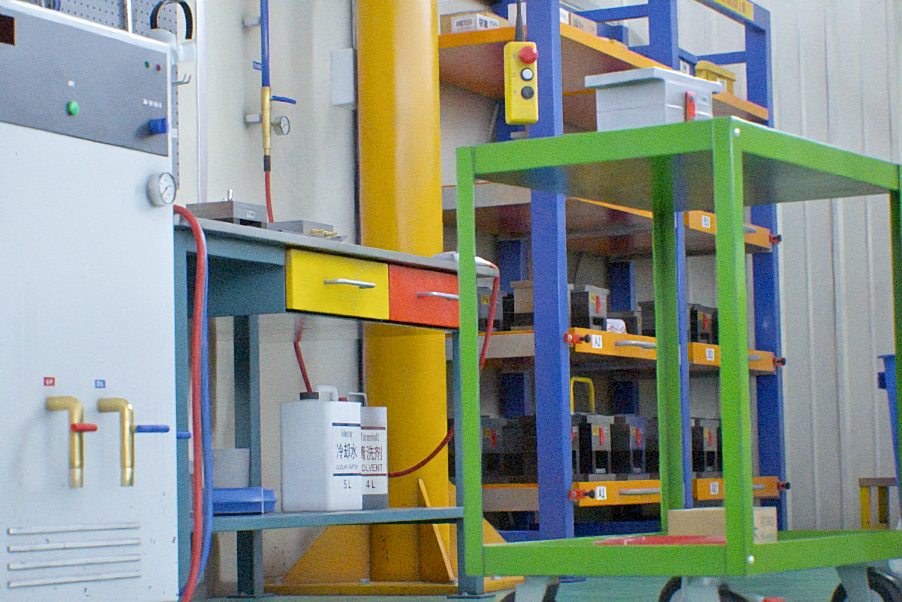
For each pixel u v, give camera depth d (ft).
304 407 17.182
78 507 12.003
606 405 27.190
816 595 17.499
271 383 20.183
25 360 11.658
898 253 12.294
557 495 20.654
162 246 12.859
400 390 19.720
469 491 11.075
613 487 21.664
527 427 21.502
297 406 17.203
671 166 11.036
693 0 27.807
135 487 12.489
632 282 27.298
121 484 12.109
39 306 11.790
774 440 26.345
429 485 19.718
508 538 20.894
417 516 17.395
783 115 27.227
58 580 11.789
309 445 17.148
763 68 26.659
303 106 20.968
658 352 12.936
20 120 11.712
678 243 23.647
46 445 11.780
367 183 19.997
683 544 10.772
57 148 12.006
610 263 27.354
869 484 25.030
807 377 26.916
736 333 10.376
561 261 20.844
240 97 19.968
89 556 12.068
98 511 12.164
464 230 11.166
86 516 12.063
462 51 21.847
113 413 12.338
